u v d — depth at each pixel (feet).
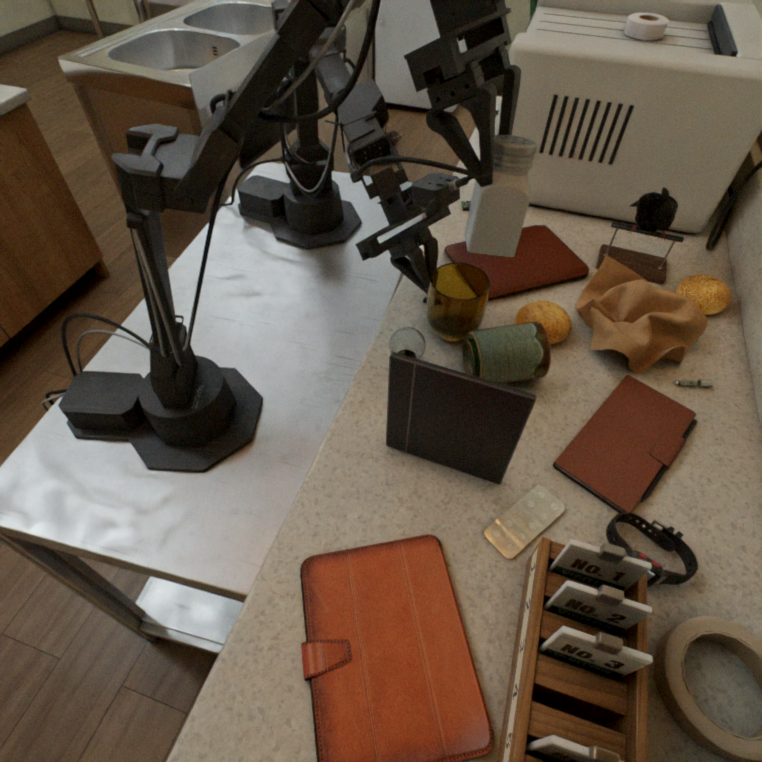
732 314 2.418
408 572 1.580
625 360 2.216
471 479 1.829
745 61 2.299
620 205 2.819
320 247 3.655
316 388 2.812
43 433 2.597
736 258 2.614
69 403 2.502
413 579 1.566
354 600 1.526
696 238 2.820
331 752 1.286
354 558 1.606
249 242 3.683
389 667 1.410
